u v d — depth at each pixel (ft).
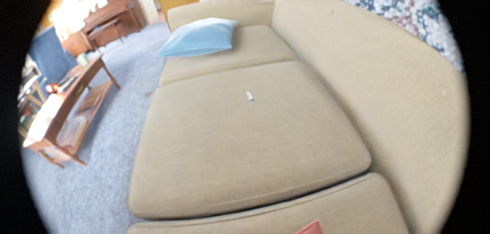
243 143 1.114
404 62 0.733
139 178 0.990
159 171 1.013
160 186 0.943
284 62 1.799
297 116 1.221
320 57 1.649
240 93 1.478
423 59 0.581
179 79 1.856
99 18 7.011
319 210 0.776
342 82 1.369
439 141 0.524
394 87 0.847
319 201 0.824
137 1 8.390
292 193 0.924
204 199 0.892
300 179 0.921
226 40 1.861
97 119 3.580
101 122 3.472
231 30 2.137
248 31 2.540
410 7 0.530
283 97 1.381
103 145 2.946
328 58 1.521
